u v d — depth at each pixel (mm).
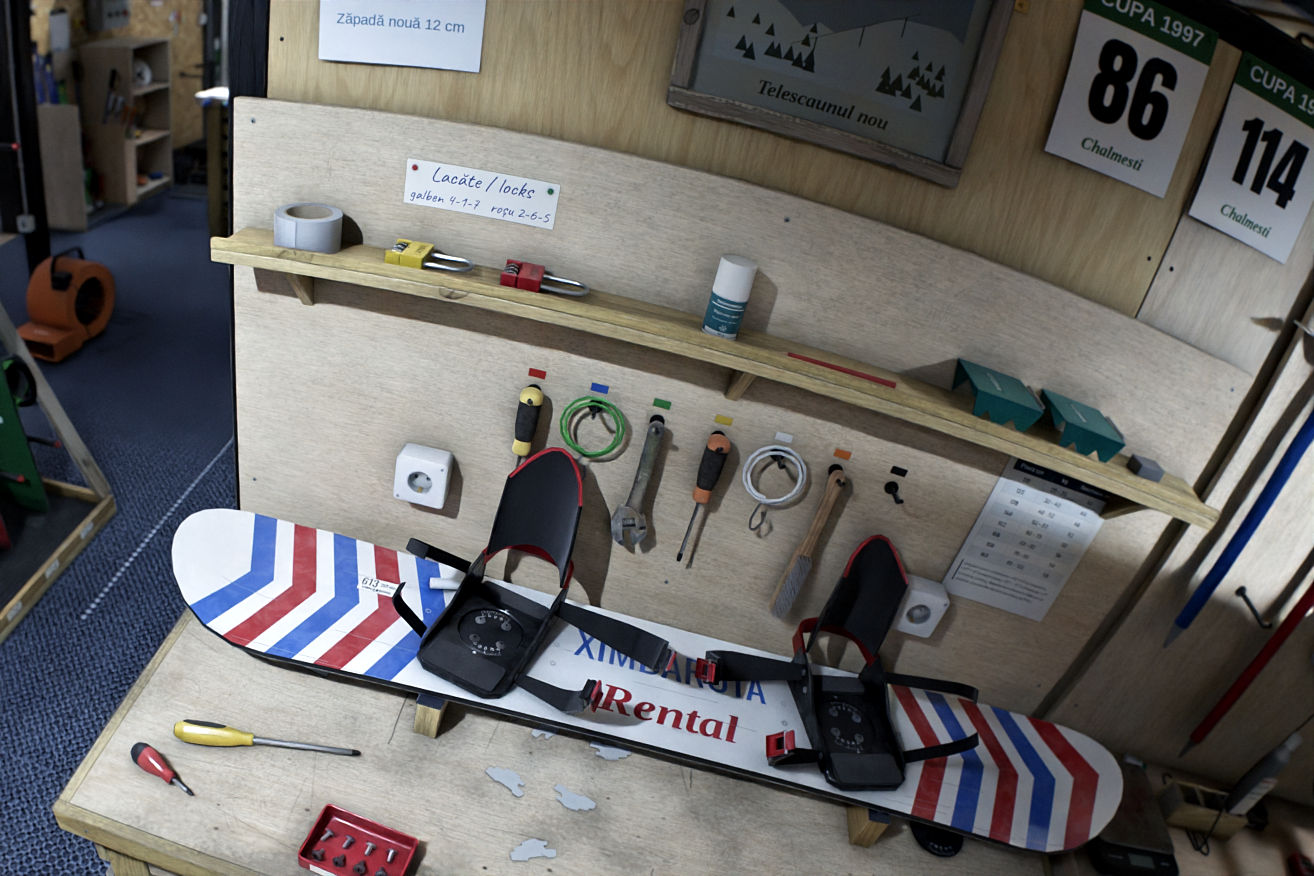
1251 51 580
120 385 3593
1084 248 818
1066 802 1058
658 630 1284
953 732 1171
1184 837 1090
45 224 3896
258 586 1274
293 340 1219
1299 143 611
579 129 945
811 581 1225
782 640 1311
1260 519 855
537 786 1141
